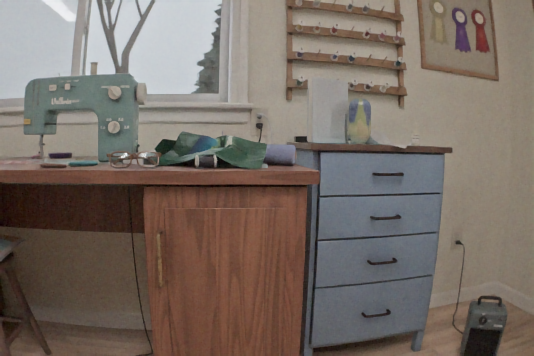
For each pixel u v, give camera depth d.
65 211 1.344
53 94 0.979
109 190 1.364
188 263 0.817
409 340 1.364
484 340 1.101
